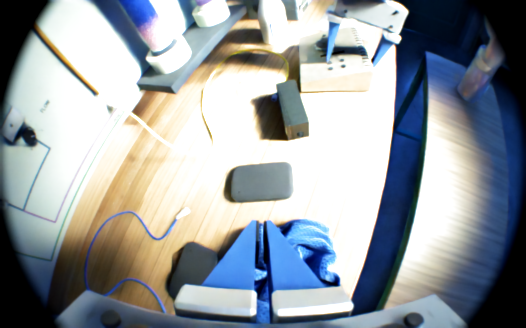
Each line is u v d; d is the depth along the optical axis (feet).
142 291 0.928
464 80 1.539
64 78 0.635
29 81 0.476
